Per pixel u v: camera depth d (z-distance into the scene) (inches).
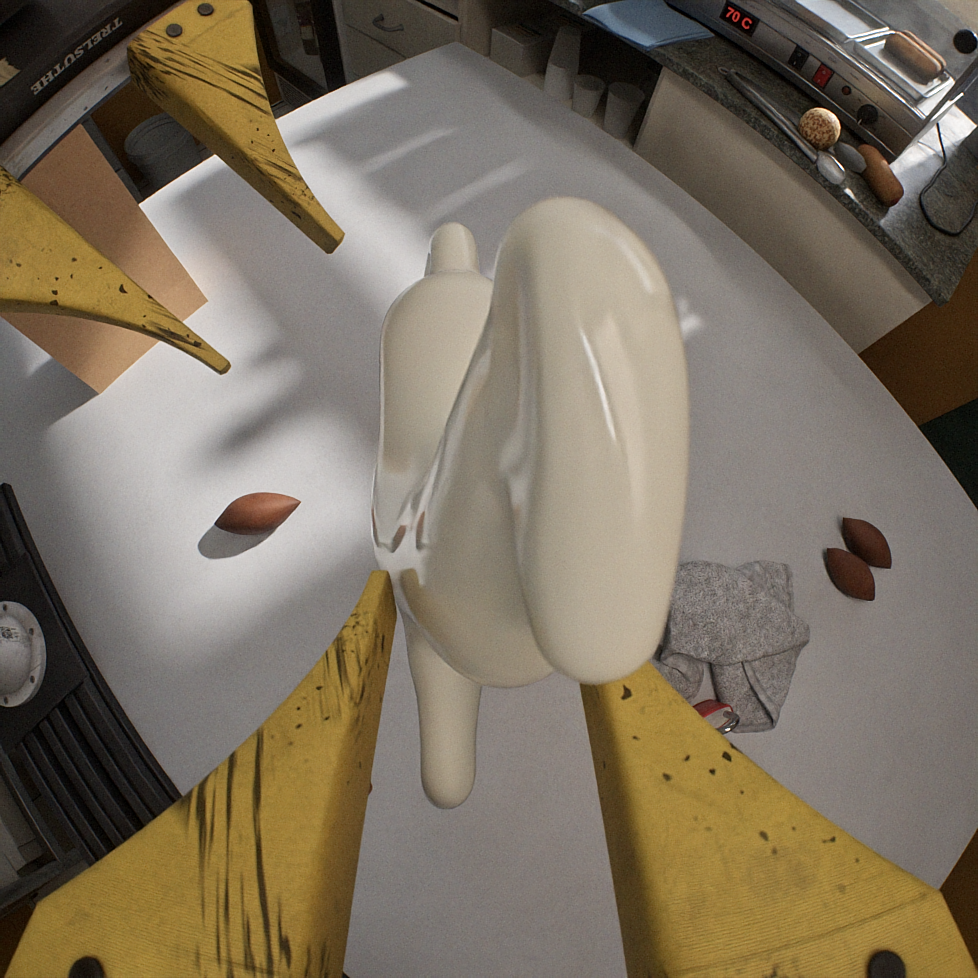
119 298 3.85
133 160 54.27
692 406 23.19
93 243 16.36
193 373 22.39
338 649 3.02
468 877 17.11
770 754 18.89
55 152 12.47
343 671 2.85
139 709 18.08
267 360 22.72
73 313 3.84
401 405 4.98
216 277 23.96
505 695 19.32
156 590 19.56
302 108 28.11
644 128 29.06
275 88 66.47
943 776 18.45
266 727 2.44
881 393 24.34
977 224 21.69
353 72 51.36
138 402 21.85
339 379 22.61
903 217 20.64
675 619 18.51
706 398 23.36
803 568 21.30
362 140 27.20
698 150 27.09
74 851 31.44
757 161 24.33
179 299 22.11
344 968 15.53
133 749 16.67
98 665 18.42
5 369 22.02
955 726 19.22
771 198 25.37
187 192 25.71
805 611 20.74
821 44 19.50
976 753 18.76
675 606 18.69
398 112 28.13
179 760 17.65
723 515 21.80
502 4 33.54
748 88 21.59
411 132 27.55
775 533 21.69
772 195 25.16
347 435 21.90
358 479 21.40
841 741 19.06
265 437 21.69
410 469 4.19
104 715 16.55
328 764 2.25
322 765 2.24
